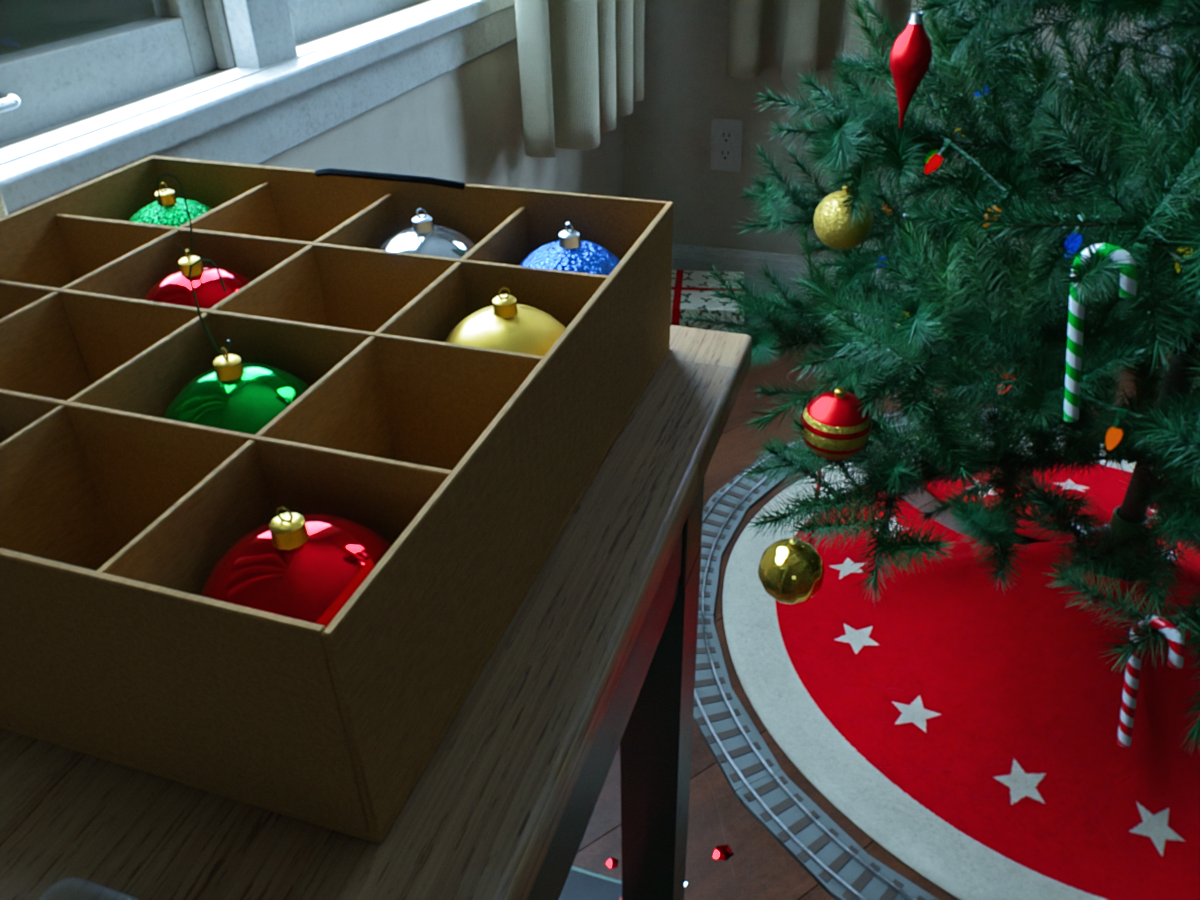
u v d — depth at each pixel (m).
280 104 1.009
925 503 1.593
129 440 0.336
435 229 0.486
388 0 1.283
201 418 0.348
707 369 0.502
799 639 1.329
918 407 0.804
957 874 1.029
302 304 0.462
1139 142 0.808
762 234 2.222
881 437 0.964
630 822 0.711
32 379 0.416
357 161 1.184
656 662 0.612
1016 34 0.903
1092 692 1.159
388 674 0.259
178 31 0.940
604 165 2.104
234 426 0.347
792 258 2.223
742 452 1.732
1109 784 1.097
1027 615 1.262
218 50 0.985
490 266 0.437
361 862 0.267
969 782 1.126
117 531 0.367
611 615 0.348
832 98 0.979
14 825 0.280
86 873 0.266
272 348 0.399
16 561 0.254
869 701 1.234
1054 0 0.941
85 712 0.286
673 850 0.713
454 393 0.380
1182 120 0.743
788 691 1.249
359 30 1.170
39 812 0.283
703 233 2.267
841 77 0.924
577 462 0.393
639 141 2.198
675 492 0.411
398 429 0.400
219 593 0.270
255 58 0.989
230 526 0.310
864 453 0.940
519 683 0.322
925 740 1.179
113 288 0.451
